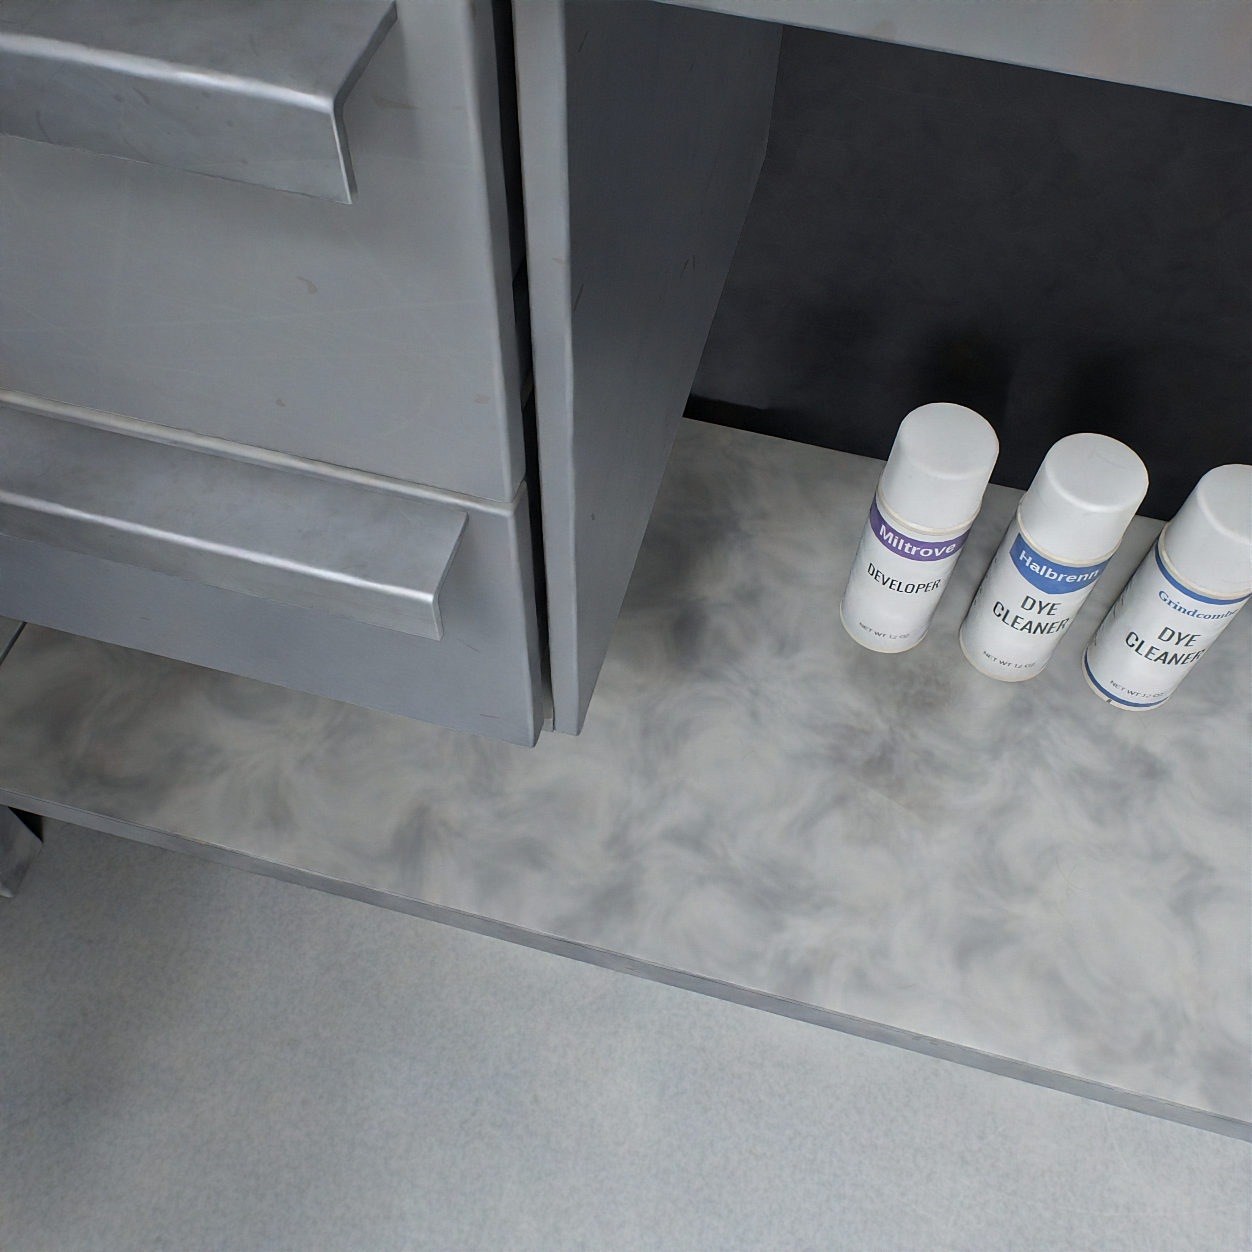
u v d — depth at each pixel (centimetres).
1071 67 22.1
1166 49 21.4
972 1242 86.4
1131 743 87.5
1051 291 89.3
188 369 36.3
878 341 97.4
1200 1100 74.6
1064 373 95.2
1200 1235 87.0
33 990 94.1
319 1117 89.8
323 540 38.0
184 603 49.0
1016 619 83.7
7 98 24.7
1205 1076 75.4
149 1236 85.4
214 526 38.1
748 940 79.2
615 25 30.5
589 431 39.6
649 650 90.6
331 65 23.3
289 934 96.9
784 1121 90.4
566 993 95.0
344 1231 85.8
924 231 87.9
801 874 81.6
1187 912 80.9
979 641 88.3
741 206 68.5
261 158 24.3
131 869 99.4
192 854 85.0
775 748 86.6
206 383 36.6
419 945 96.7
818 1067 92.5
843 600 91.5
